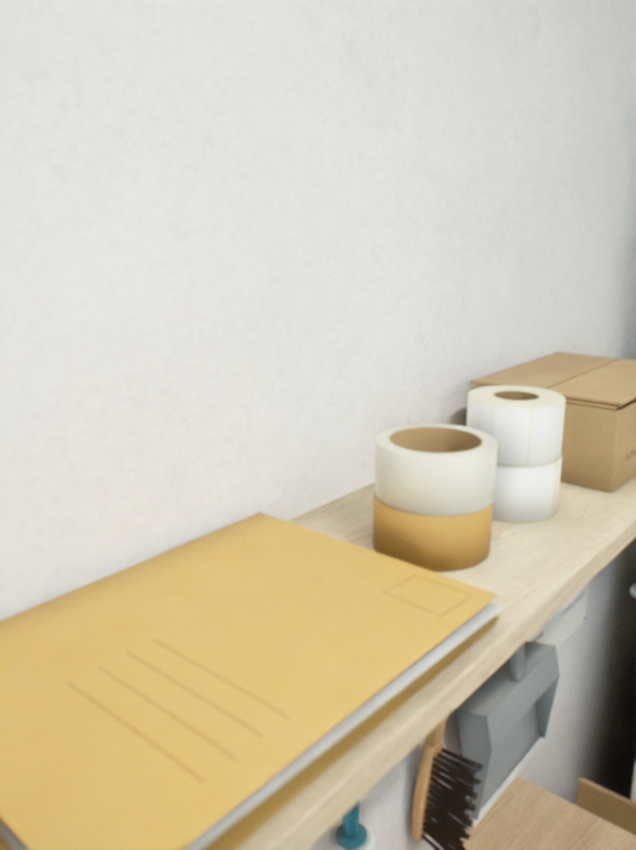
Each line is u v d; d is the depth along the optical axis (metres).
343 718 0.397
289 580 0.543
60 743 0.377
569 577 0.605
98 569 0.561
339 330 0.734
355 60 0.685
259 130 0.609
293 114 0.636
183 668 0.437
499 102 0.895
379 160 0.737
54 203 0.485
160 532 0.602
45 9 0.459
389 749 0.418
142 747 0.373
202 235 0.583
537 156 0.994
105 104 0.501
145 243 0.544
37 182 0.474
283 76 0.620
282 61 0.616
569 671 1.478
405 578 0.551
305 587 0.532
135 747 0.373
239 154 0.598
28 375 0.491
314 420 0.729
